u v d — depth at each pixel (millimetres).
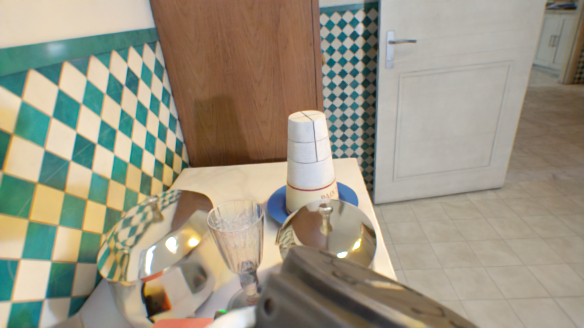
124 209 629
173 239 409
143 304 392
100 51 575
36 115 439
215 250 476
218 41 810
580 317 1302
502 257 1641
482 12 1692
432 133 1977
